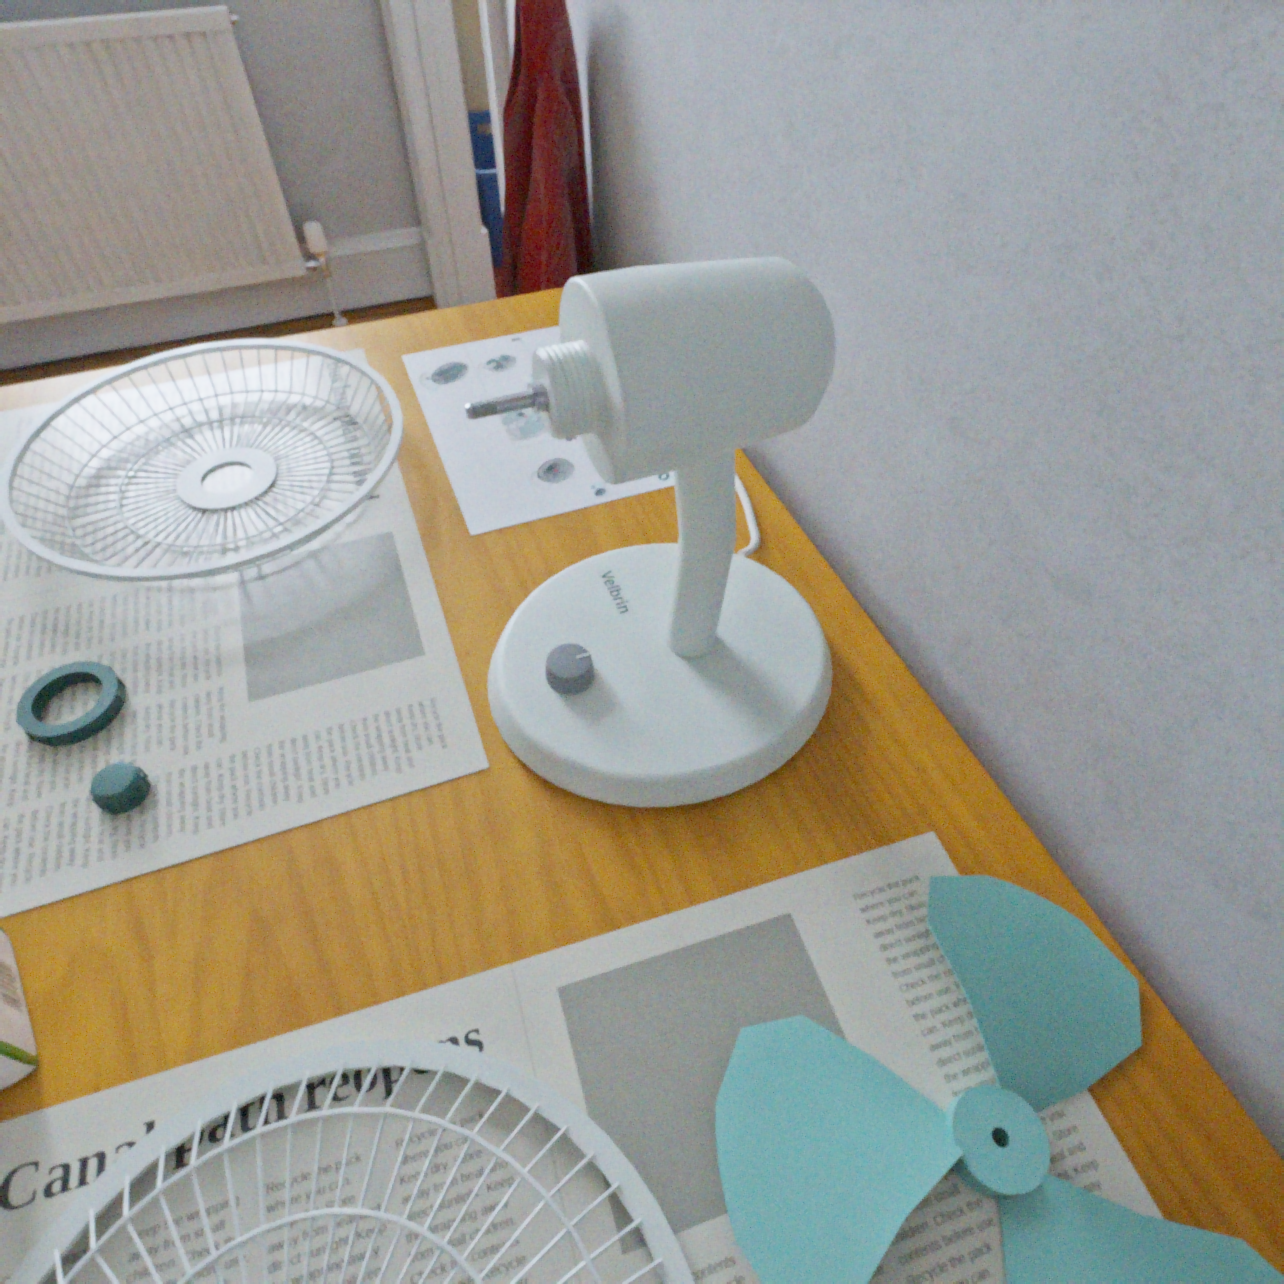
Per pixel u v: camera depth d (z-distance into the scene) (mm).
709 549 461
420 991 424
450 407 753
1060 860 521
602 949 439
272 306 2313
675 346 331
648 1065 403
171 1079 395
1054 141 380
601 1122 387
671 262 824
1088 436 409
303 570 616
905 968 435
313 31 1917
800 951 440
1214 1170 379
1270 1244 362
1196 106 318
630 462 352
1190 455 361
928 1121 380
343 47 1961
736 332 341
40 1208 362
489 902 455
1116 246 366
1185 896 434
